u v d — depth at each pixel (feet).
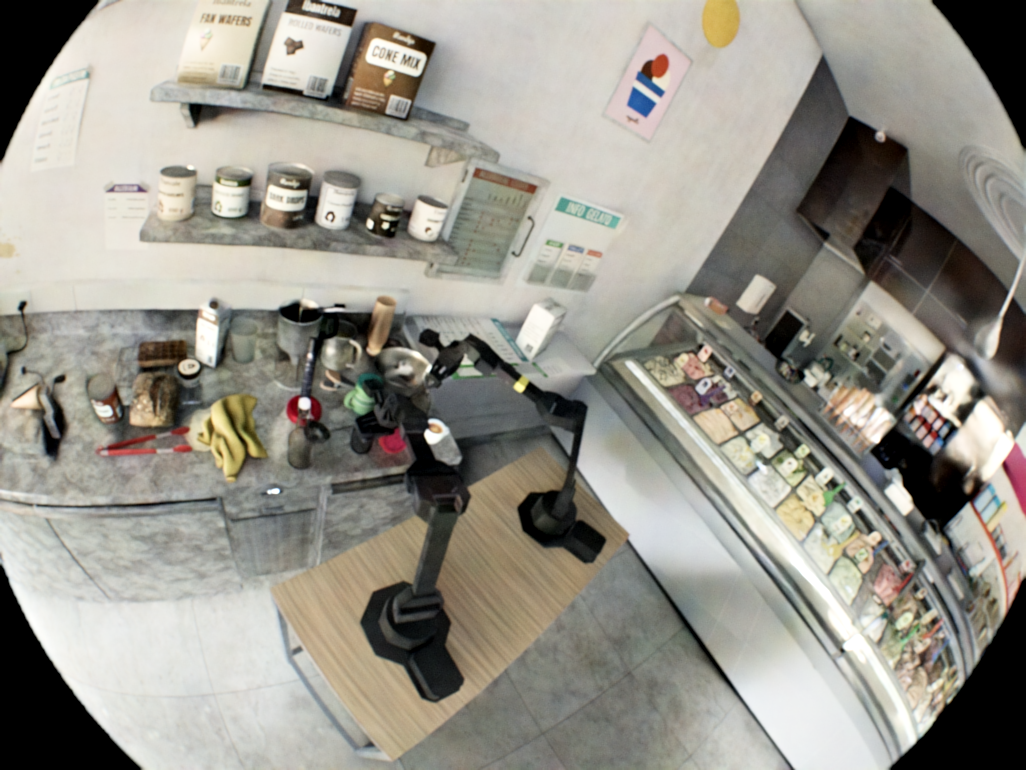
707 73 4.780
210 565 3.371
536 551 3.780
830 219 8.004
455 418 7.496
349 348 4.263
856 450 5.879
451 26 3.134
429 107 3.640
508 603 3.227
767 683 5.046
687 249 7.513
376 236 3.685
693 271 8.166
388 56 2.632
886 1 2.242
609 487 8.081
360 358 4.666
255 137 2.988
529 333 5.810
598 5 3.516
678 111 5.076
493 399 7.683
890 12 2.423
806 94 5.971
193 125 2.467
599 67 4.112
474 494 4.044
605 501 8.160
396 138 3.709
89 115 1.806
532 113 4.204
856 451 5.838
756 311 10.582
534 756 4.072
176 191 2.393
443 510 2.176
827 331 11.656
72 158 1.921
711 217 7.193
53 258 2.300
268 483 2.991
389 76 2.755
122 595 2.900
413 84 2.901
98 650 2.399
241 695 3.291
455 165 4.240
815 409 6.450
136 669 2.652
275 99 2.278
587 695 5.076
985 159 3.192
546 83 4.003
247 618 4.117
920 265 8.698
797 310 12.232
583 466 8.648
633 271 7.140
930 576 4.076
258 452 3.109
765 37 4.639
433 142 3.135
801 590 5.113
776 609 5.143
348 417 3.921
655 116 4.947
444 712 2.297
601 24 3.707
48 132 1.488
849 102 6.505
